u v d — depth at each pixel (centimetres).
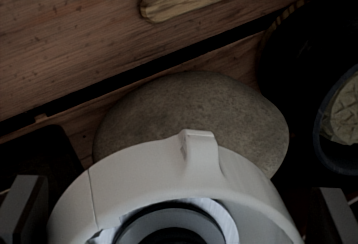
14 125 55.4
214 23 57.1
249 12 57.7
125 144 51.9
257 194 18.5
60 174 52.0
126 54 55.8
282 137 51.3
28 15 51.6
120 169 18.8
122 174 18.6
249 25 58.4
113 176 18.7
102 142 53.5
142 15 54.1
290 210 59.8
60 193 50.6
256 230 21.4
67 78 55.0
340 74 52.2
